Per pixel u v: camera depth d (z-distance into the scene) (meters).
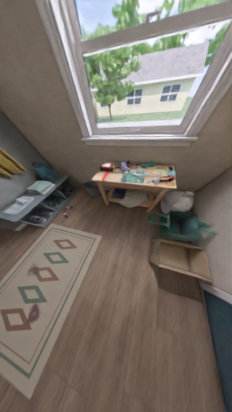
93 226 1.294
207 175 0.990
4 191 1.060
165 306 0.759
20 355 0.653
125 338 0.671
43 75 0.608
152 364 0.599
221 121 0.606
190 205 1.047
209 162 0.862
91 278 0.913
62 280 0.915
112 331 0.695
